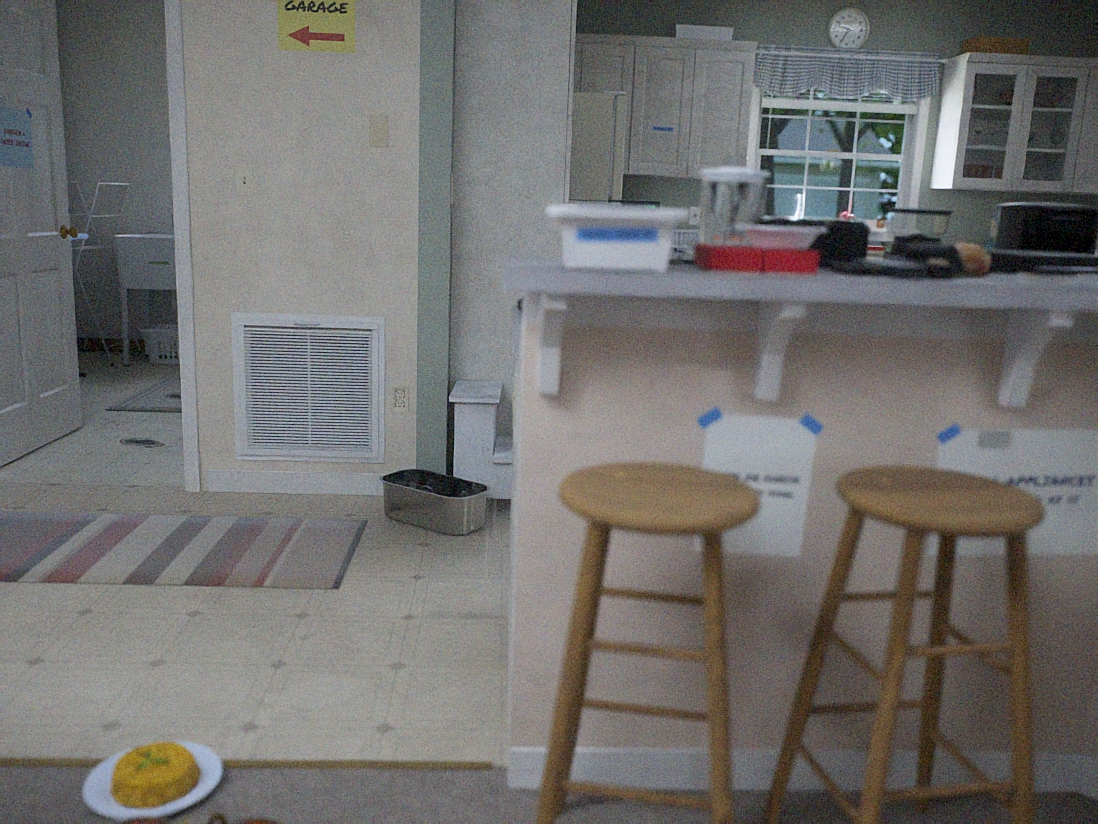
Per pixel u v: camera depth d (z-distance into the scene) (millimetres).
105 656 2523
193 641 2626
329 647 2622
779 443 1901
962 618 2002
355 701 2349
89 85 6677
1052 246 2390
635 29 6216
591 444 1885
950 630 1810
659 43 5926
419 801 1971
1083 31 6349
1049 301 1697
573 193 4662
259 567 3140
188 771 1951
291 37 3573
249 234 3720
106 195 6839
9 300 4141
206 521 3553
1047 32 6340
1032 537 1970
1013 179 6216
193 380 3814
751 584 1964
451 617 2839
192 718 2245
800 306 1698
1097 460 1940
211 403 3854
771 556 1953
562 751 1580
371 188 3704
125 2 6574
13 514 3547
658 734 2027
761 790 2055
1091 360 1895
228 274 3749
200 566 3129
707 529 1465
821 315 1850
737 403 1881
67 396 4686
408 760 2113
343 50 3591
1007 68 6065
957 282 1701
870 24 6277
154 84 6695
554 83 3796
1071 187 6245
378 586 3042
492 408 3700
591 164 4637
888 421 1903
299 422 3878
